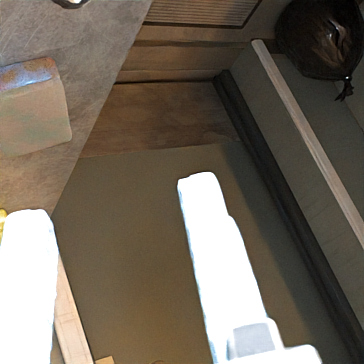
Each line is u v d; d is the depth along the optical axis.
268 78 2.048
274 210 2.008
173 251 1.719
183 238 1.762
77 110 0.531
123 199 1.740
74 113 0.534
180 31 1.892
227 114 2.174
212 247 0.128
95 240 1.618
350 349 1.797
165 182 1.852
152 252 1.683
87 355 1.196
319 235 1.929
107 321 1.502
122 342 1.489
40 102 0.443
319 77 1.974
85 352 1.197
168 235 1.743
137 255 1.654
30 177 0.612
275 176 2.025
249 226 1.913
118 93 1.974
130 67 1.964
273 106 2.045
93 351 1.441
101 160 1.784
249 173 2.053
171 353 1.535
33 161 0.584
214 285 0.120
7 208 0.658
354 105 2.156
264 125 2.101
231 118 2.174
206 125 2.088
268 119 2.078
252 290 0.116
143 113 1.976
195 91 2.163
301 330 1.774
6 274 0.131
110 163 1.793
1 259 0.137
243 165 2.062
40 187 0.643
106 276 1.572
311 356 0.094
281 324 1.752
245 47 2.137
